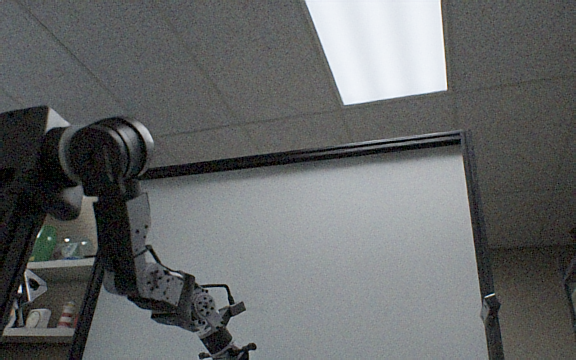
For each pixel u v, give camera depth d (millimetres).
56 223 2928
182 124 2916
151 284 792
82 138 709
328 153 1896
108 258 760
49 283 2711
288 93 2586
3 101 2834
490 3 1984
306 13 2095
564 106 2525
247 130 2924
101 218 753
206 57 2385
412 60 2311
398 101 2578
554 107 2538
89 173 721
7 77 2633
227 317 1016
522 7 1990
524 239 4081
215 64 2425
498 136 2799
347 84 2497
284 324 1651
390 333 1524
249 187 1988
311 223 1811
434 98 2540
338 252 1718
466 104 2565
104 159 708
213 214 1980
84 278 2621
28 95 2765
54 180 740
